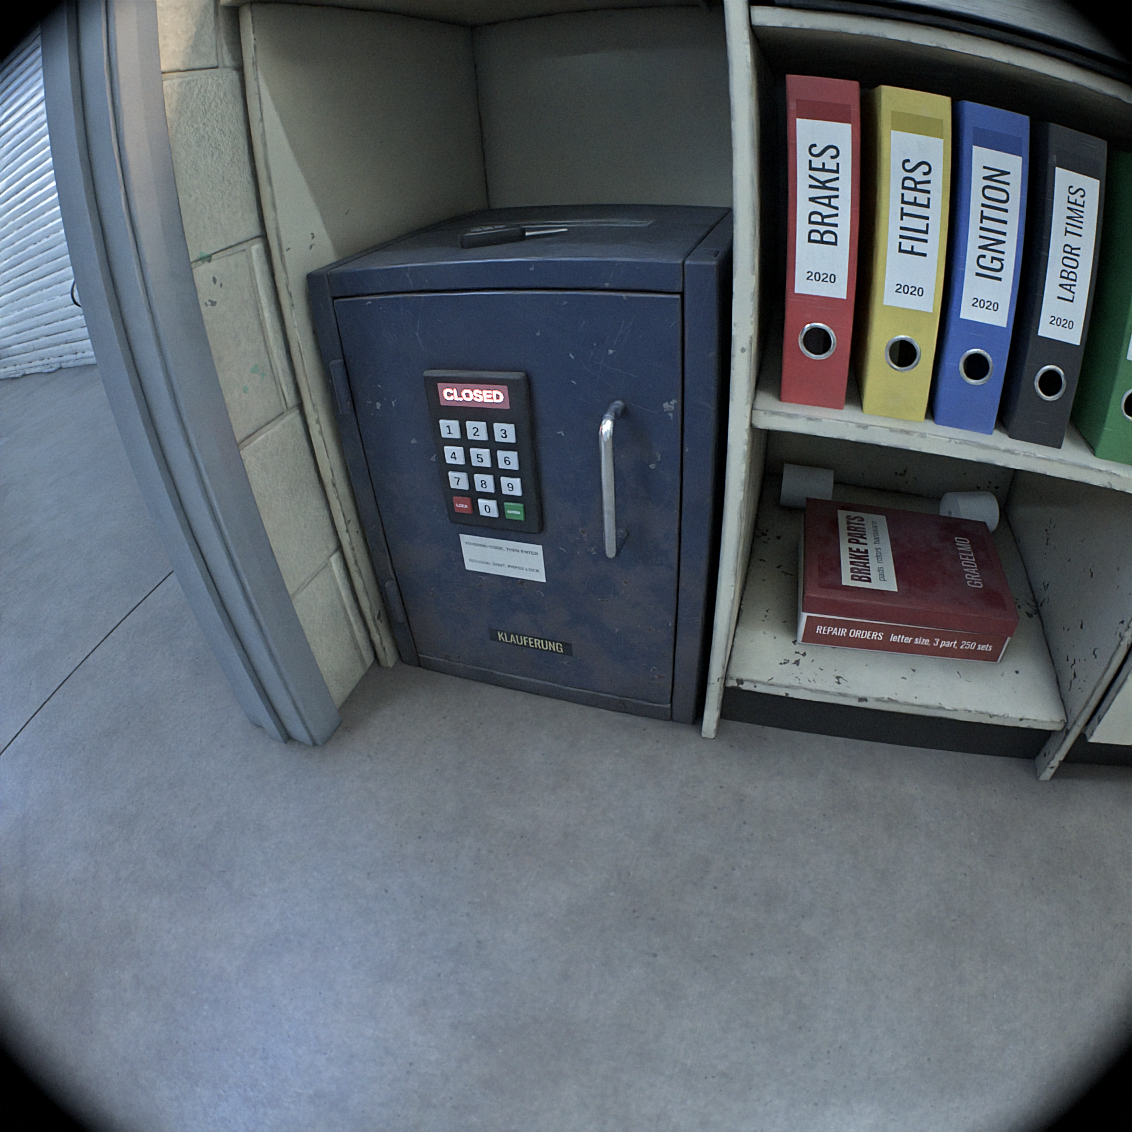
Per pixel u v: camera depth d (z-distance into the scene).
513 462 0.658
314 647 0.810
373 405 0.692
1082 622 0.629
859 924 0.573
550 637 0.810
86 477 1.629
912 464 1.012
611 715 0.849
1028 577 0.839
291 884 0.656
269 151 0.532
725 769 0.764
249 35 0.447
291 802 0.753
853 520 0.848
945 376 0.500
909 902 0.581
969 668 0.716
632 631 0.760
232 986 0.541
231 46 0.457
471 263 0.562
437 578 0.816
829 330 0.516
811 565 0.778
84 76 0.345
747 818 0.704
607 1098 0.456
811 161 0.437
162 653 0.988
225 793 0.760
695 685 0.779
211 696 0.906
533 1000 0.547
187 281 0.505
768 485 1.088
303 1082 0.459
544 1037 0.513
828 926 0.578
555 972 0.572
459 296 0.586
